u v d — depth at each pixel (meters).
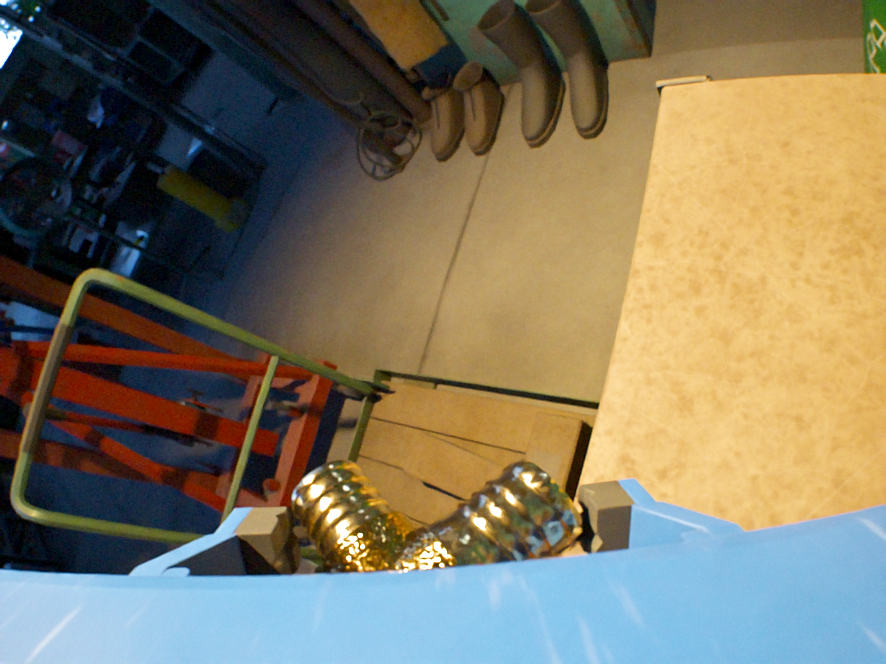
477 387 1.111
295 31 1.363
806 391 0.155
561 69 1.437
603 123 1.288
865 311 0.147
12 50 5.017
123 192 2.542
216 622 0.065
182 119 2.151
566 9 1.067
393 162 1.777
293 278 2.008
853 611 0.053
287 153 2.445
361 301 1.697
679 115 0.210
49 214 1.931
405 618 0.065
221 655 0.058
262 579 0.077
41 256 2.216
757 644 0.052
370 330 1.628
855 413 0.143
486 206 1.478
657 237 0.203
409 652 0.059
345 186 1.984
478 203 1.501
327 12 1.326
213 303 2.425
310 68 1.477
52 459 1.112
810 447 0.150
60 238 6.569
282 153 2.485
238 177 2.589
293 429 1.443
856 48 0.895
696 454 0.173
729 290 0.179
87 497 2.969
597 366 1.139
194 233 2.937
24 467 0.675
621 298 1.145
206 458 2.054
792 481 0.151
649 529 0.106
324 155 2.185
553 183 1.352
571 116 1.380
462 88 1.496
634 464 0.186
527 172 1.420
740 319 0.174
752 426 0.163
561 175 1.343
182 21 2.077
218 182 2.492
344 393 1.526
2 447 0.987
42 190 1.786
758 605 0.059
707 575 0.067
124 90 1.905
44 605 0.067
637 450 0.186
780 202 0.173
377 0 1.149
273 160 2.527
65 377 0.954
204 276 2.472
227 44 2.257
